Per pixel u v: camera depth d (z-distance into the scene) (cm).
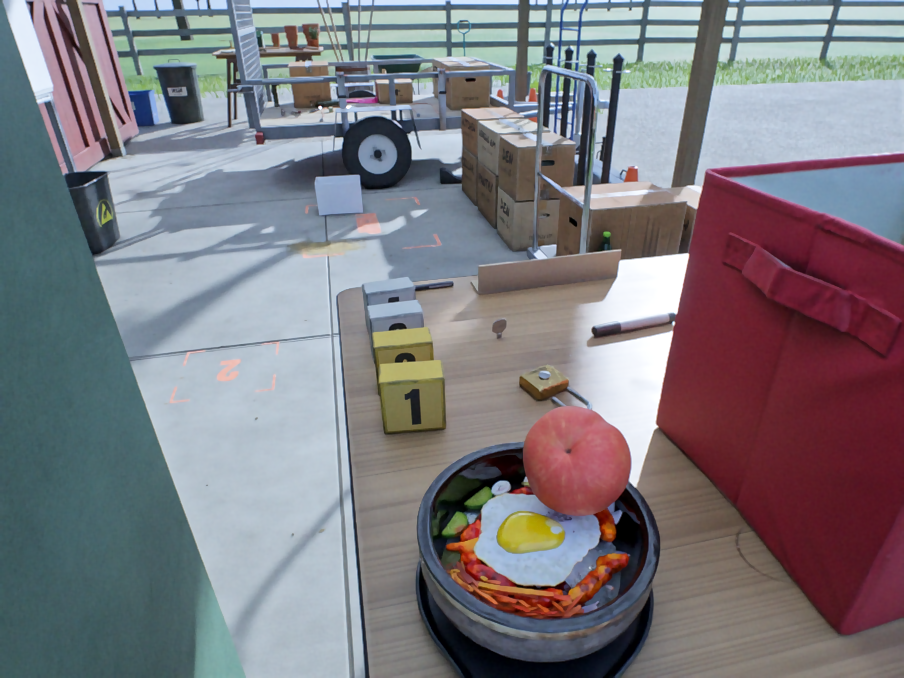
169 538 66.1
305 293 265.7
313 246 317.5
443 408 62.0
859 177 54.2
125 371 59.6
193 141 580.4
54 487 43.4
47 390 44.1
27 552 39.0
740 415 49.8
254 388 199.7
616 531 46.2
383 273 284.5
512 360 75.8
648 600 43.6
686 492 54.9
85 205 298.0
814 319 39.0
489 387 70.5
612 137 300.1
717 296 50.1
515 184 290.5
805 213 39.7
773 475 46.7
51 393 44.6
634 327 81.6
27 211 44.3
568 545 42.5
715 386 52.4
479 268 90.8
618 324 80.8
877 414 36.3
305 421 183.4
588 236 220.1
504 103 434.3
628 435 62.3
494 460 49.6
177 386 201.3
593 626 35.5
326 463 166.4
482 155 344.7
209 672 74.1
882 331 35.2
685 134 306.0
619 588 42.8
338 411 187.8
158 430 180.3
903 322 33.8
